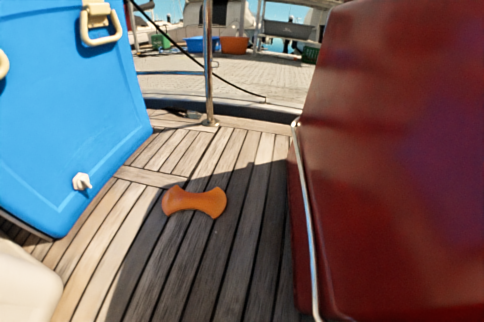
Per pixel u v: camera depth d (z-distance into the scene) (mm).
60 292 206
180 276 288
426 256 71
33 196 220
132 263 292
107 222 347
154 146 552
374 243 120
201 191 436
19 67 145
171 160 509
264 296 272
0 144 153
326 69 250
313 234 234
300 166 333
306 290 222
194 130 631
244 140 601
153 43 2190
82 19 196
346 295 134
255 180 474
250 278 296
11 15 89
